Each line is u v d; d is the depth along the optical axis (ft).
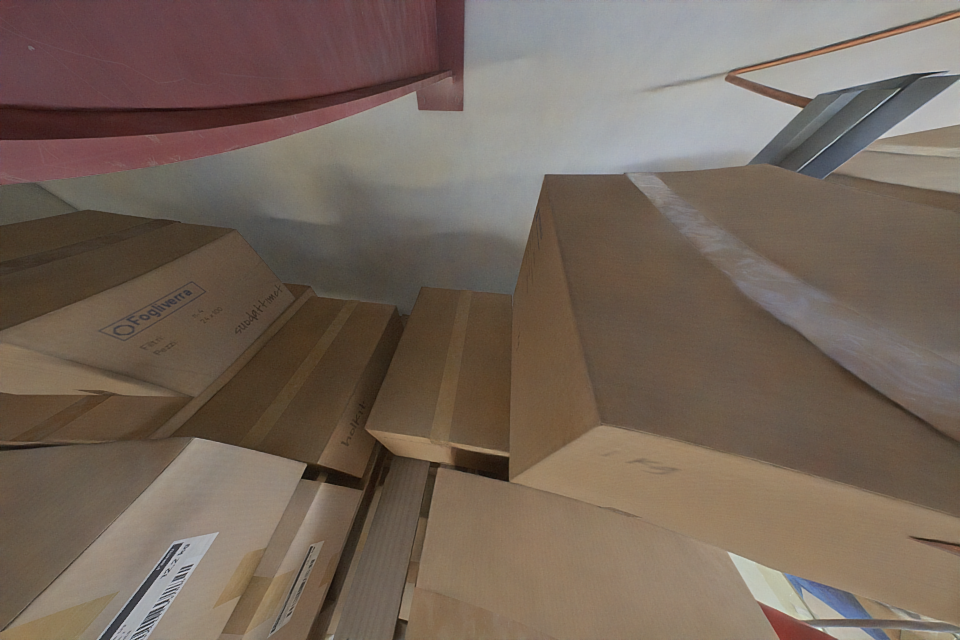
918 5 2.697
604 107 3.074
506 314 2.721
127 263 1.833
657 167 3.450
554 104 3.096
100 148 0.480
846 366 0.635
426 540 1.519
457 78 3.028
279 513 1.668
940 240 0.954
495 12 2.711
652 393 0.580
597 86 2.963
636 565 1.478
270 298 2.605
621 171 3.515
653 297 0.814
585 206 1.334
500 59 2.904
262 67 0.893
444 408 1.966
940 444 0.542
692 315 0.755
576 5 2.637
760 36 2.737
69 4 0.585
